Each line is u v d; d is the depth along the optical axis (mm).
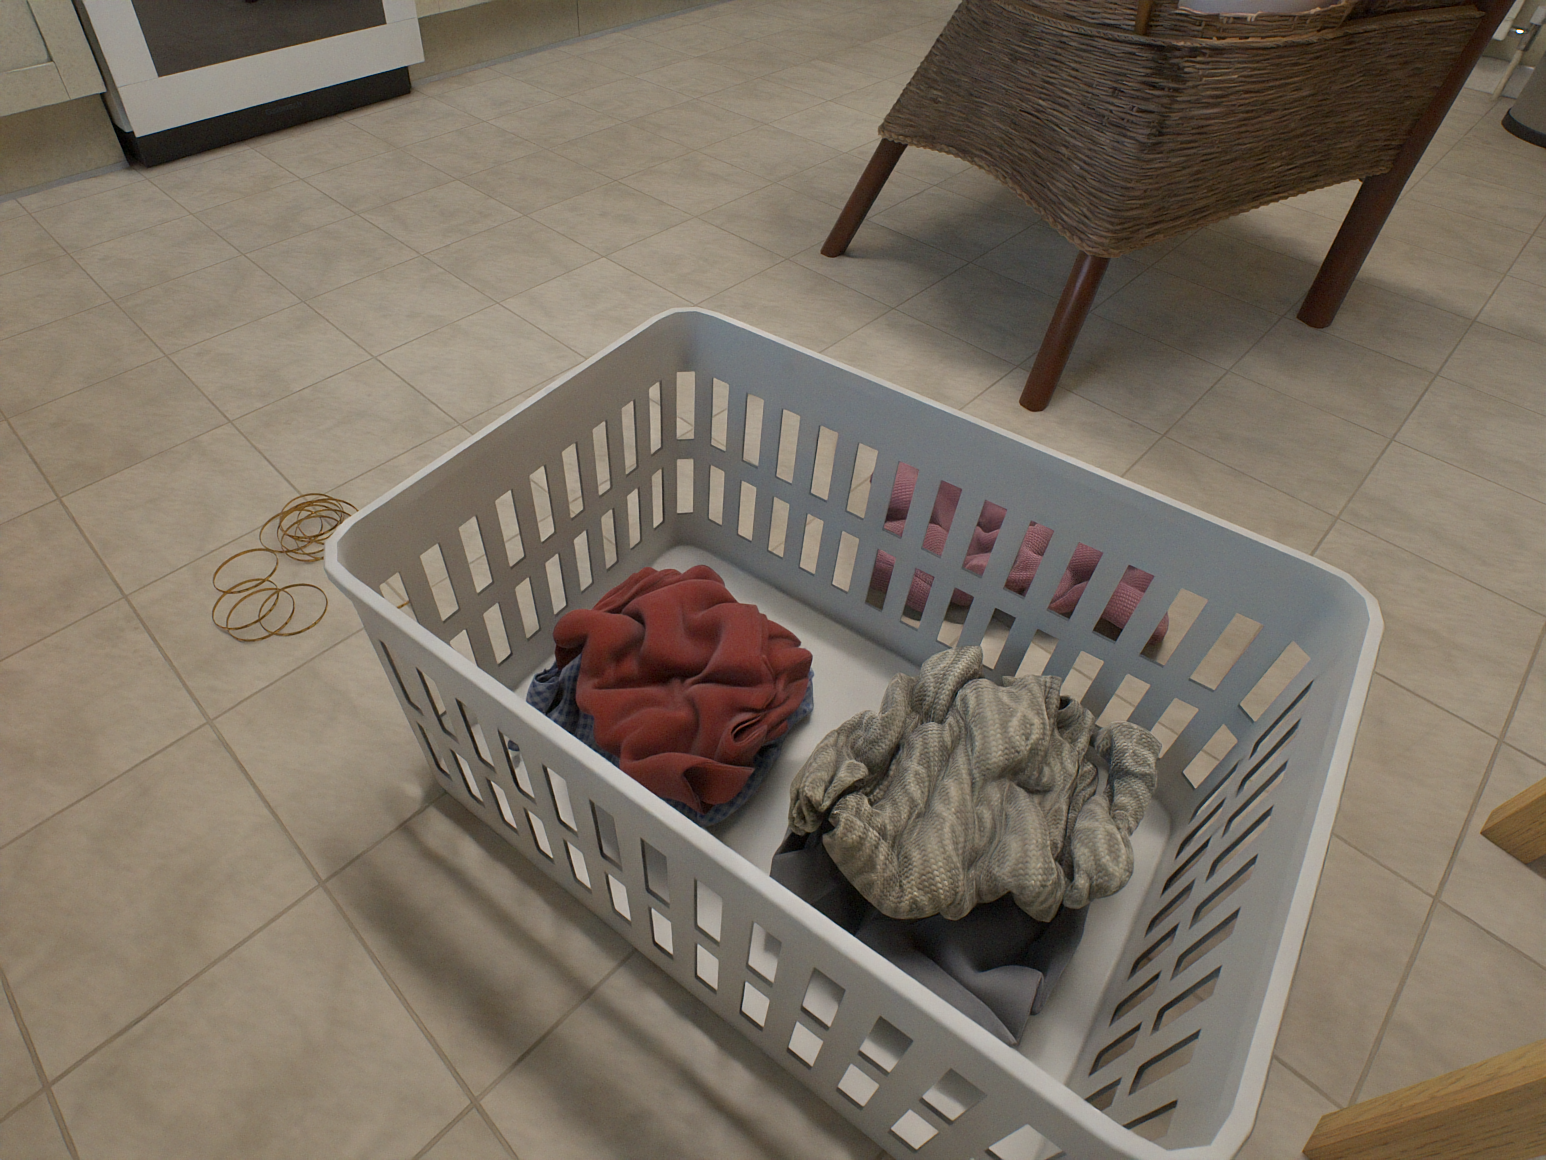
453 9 1874
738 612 695
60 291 1323
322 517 969
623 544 863
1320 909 669
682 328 783
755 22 2335
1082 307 1061
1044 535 871
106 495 998
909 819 587
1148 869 689
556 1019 614
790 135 1768
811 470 789
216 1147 557
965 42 1134
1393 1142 495
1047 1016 613
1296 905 404
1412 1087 503
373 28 1750
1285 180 1048
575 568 813
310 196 1559
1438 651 848
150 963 637
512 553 937
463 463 642
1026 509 672
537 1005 620
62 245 1429
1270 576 581
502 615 758
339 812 724
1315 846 425
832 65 2085
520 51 2107
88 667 826
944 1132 467
